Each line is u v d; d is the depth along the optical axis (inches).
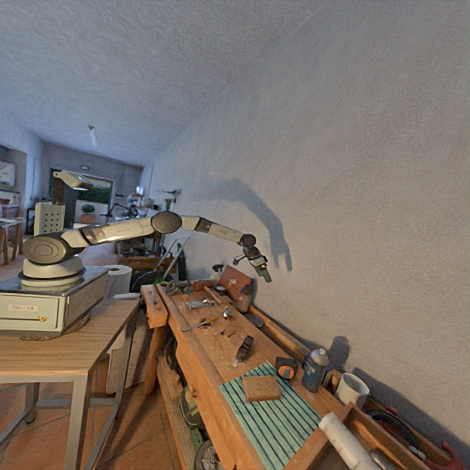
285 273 37.42
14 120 125.70
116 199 231.30
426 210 21.86
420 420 20.51
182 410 29.12
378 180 26.08
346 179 29.65
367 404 23.09
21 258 112.14
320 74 34.12
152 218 23.70
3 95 94.43
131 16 42.74
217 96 66.89
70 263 23.39
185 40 46.73
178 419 29.80
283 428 17.94
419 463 15.03
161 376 36.77
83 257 131.50
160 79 62.57
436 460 18.23
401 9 24.71
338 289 28.97
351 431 18.49
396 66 25.08
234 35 43.31
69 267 22.87
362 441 17.75
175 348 41.06
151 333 47.70
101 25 46.56
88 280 24.91
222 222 59.70
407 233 22.98
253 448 16.01
